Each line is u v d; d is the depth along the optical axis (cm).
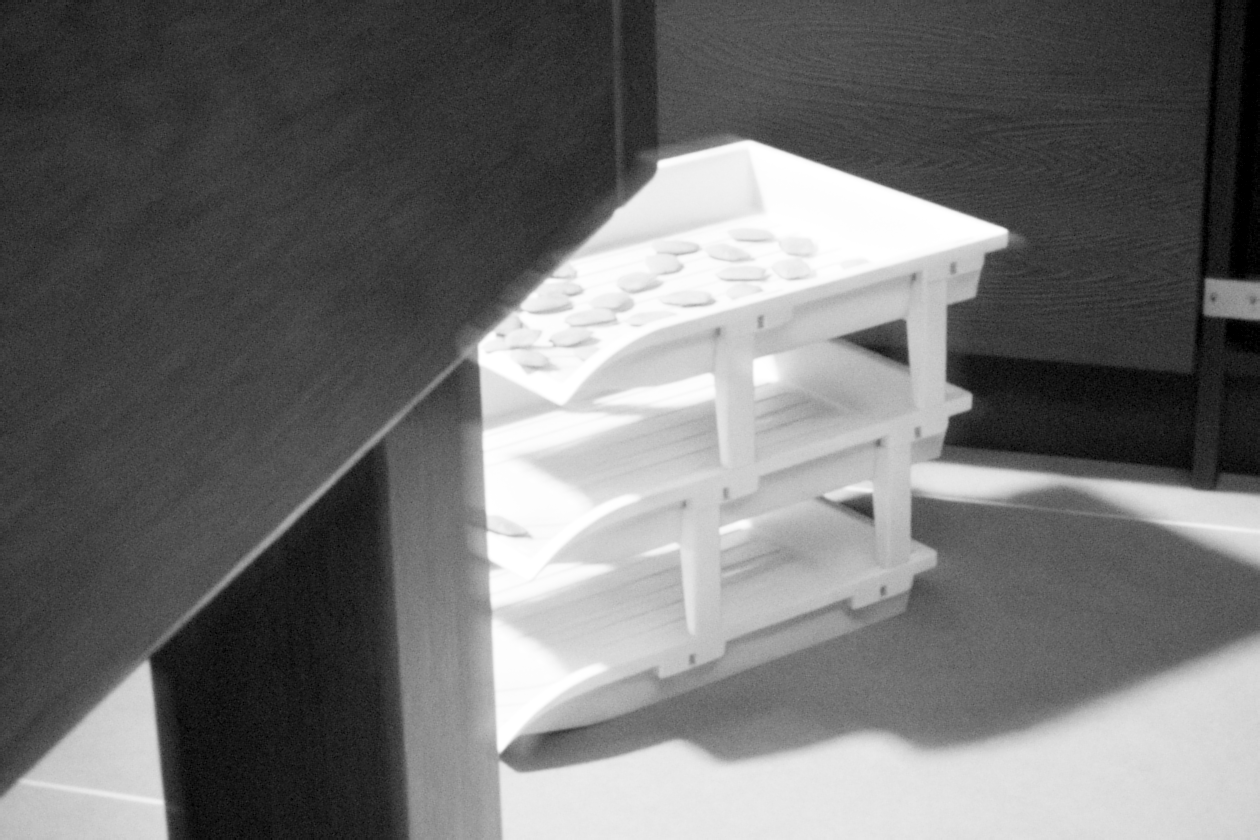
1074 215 206.1
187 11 56.9
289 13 61.6
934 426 188.0
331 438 66.2
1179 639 189.5
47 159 52.0
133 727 181.3
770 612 183.9
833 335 182.1
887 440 185.9
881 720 179.6
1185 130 200.9
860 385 197.9
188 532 59.3
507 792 172.0
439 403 86.7
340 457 66.9
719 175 206.3
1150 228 204.6
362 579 84.3
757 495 182.0
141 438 56.8
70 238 53.1
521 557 173.2
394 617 84.9
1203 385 209.8
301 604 85.4
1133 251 205.7
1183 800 169.0
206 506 60.0
